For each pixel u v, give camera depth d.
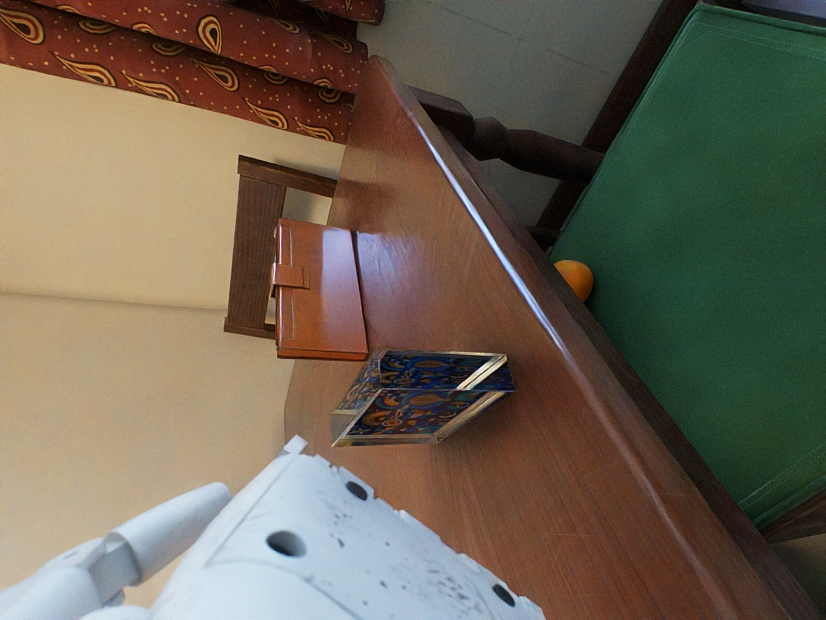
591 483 0.183
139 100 0.866
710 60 0.457
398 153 0.438
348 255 0.549
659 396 0.476
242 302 0.958
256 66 0.710
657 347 0.483
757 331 0.396
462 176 0.334
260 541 0.061
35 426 0.864
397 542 0.085
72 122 0.864
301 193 1.075
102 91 0.841
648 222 0.506
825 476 0.346
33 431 0.856
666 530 0.152
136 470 0.865
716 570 0.140
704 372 0.433
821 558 0.706
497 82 1.008
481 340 0.270
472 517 0.263
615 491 0.172
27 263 1.031
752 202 0.410
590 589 0.179
